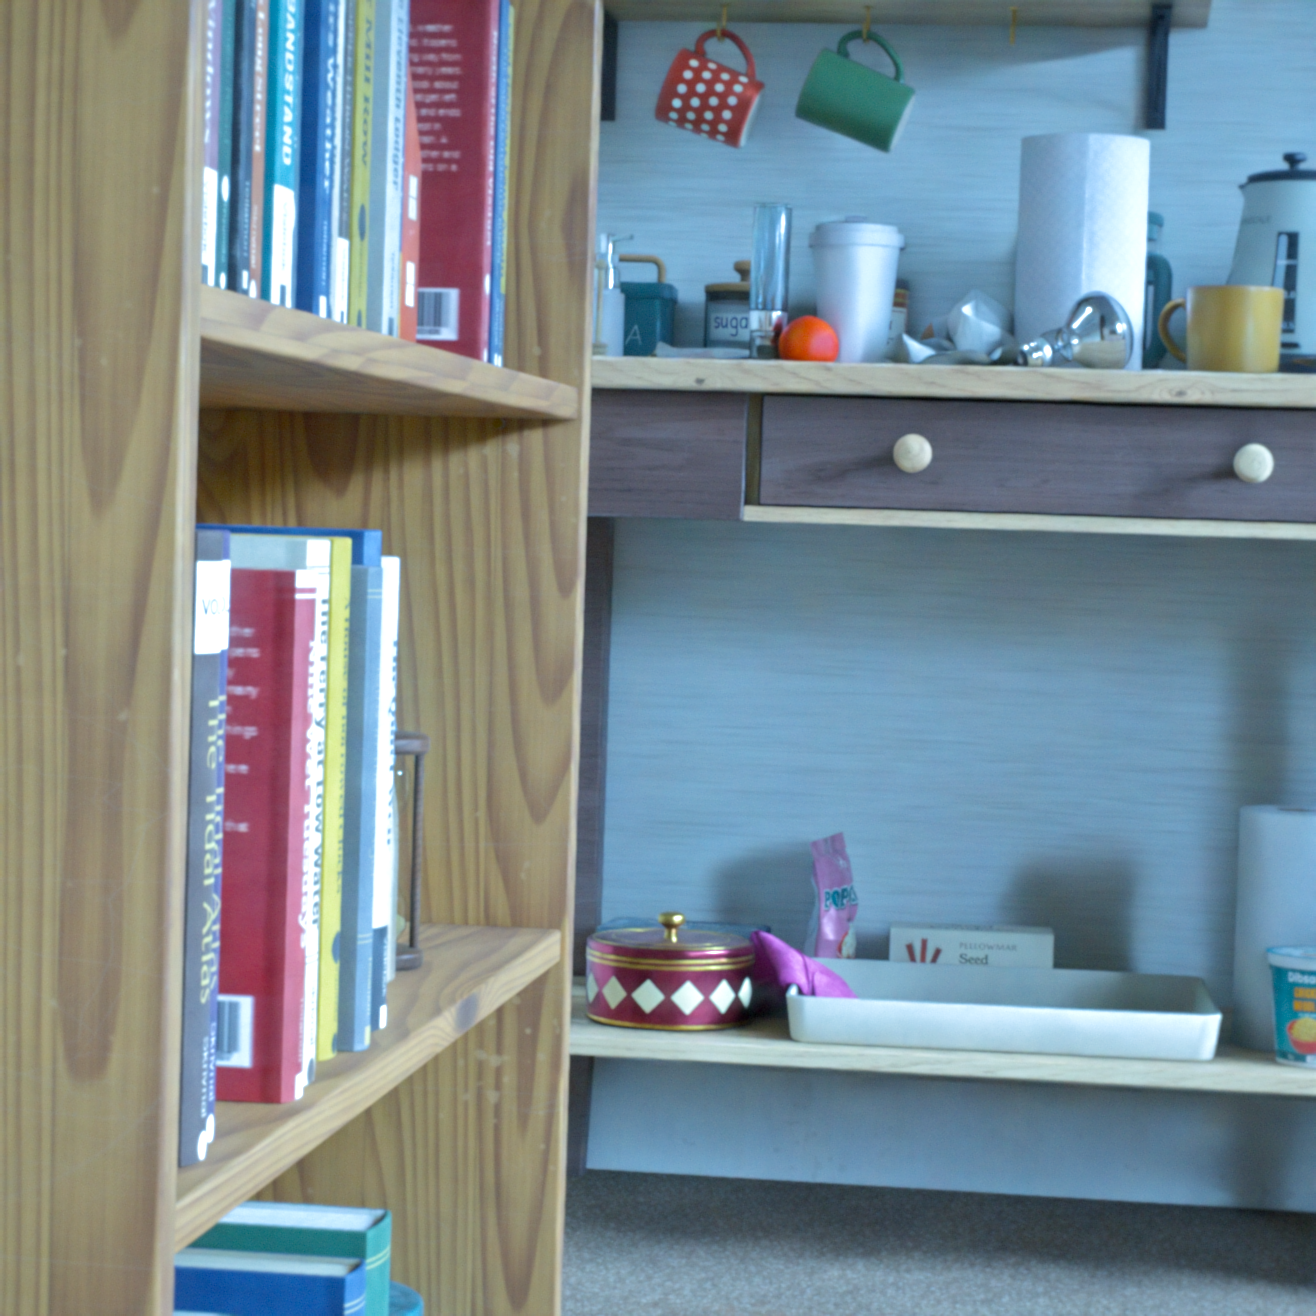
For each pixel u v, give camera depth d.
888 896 3.578
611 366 3.074
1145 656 3.531
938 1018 3.124
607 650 3.557
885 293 3.234
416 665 1.966
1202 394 3.001
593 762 3.543
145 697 1.113
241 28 1.226
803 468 3.079
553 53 1.941
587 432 1.959
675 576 3.597
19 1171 1.124
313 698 1.363
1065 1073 3.080
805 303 3.567
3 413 1.116
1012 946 3.443
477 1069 1.969
